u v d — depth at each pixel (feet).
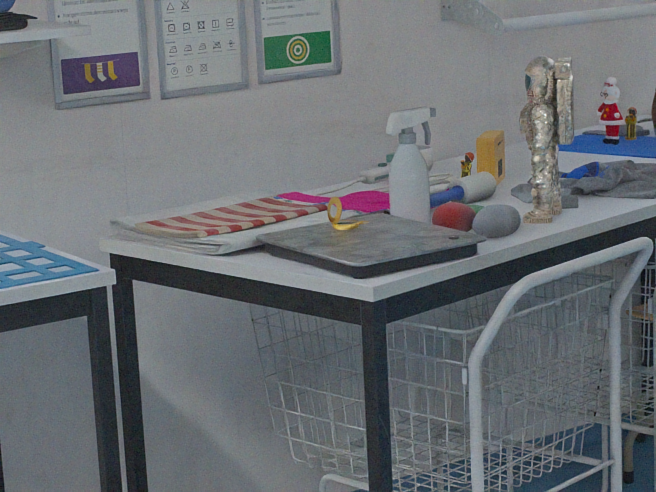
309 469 12.920
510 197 10.923
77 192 11.455
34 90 11.165
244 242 9.495
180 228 9.889
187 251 9.757
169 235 9.805
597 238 10.177
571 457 10.706
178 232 9.760
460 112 13.232
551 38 13.650
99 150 11.502
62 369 11.593
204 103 11.912
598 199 10.712
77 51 11.292
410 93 12.927
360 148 12.738
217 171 12.057
